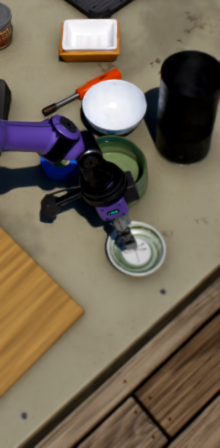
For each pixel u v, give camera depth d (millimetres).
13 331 981
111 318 985
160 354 1753
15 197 1150
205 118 1039
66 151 833
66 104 1272
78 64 1337
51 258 1064
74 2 1434
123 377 1728
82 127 1229
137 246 983
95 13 1398
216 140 1167
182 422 1638
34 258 1068
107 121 1217
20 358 954
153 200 1106
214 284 1856
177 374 1714
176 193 1109
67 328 975
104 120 1219
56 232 1093
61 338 976
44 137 808
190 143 1087
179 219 1076
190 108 1015
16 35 1419
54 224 1104
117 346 957
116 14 1417
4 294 1022
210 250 1033
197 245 1042
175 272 1018
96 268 1041
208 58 1047
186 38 1341
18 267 1048
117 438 1635
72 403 970
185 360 1733
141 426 1645
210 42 1324
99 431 1652
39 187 1156
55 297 1007
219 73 1037
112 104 1233
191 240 1049
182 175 1130
